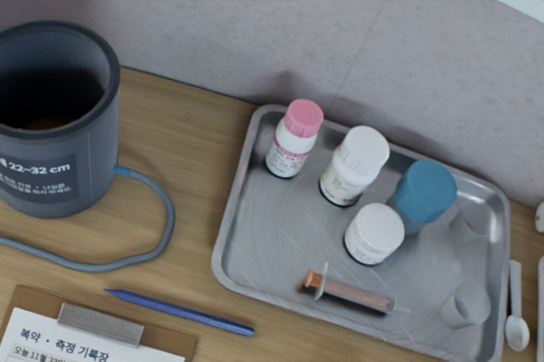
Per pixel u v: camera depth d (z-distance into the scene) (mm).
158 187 541
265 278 535
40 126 571
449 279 548
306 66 526
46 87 530
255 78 564
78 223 542
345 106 558
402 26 442
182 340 512
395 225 518
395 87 510
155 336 512
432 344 527
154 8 514
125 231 543
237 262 538
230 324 513
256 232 548
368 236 512
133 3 515
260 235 548
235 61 550
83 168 479
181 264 536
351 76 518
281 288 533
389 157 570
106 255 534
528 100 458
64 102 552
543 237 575
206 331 519
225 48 537
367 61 493
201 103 591
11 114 540
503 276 528
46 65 501
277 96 578
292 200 561
